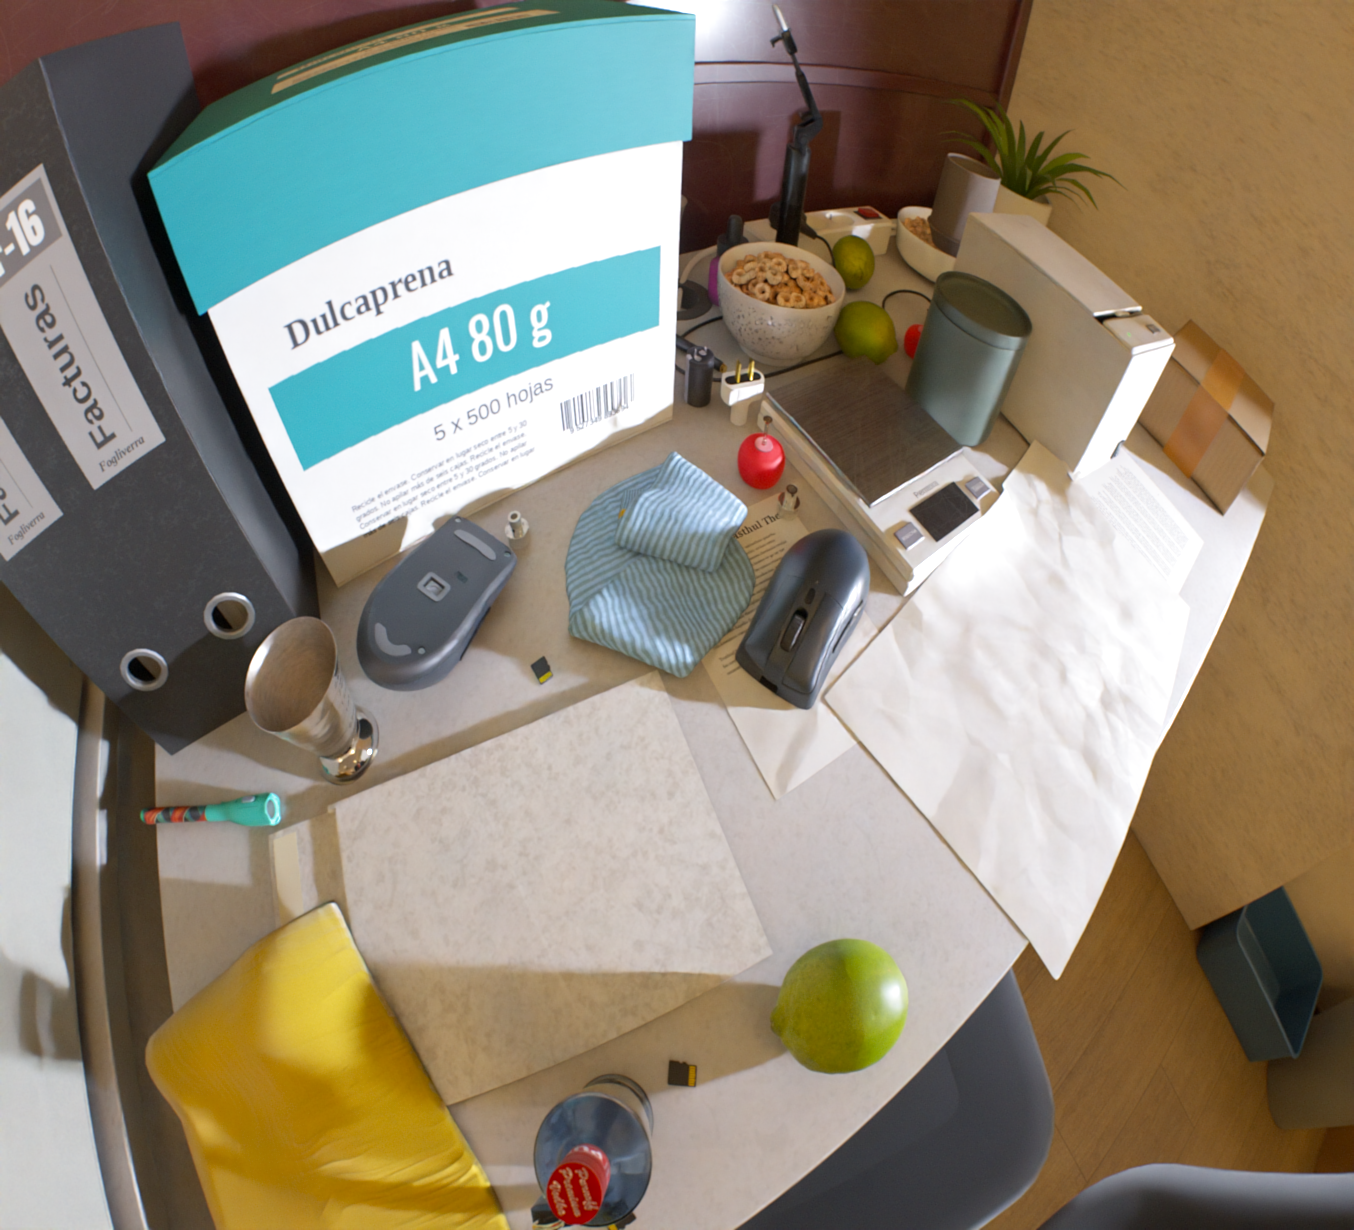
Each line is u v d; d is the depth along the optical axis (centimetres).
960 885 29.6
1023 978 88.8
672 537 38.7
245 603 28.4
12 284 11.0
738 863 30.4
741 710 35.2
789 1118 23.5
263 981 20.9
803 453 44.8
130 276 15.9
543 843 30.1
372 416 32.6
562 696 35.3
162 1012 27.4
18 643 23.9
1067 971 88.5
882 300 63.8
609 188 32.1
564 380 40.1
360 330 28.7
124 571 21.9
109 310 15.0
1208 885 83.3
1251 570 65.1
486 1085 23.3
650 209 34.7
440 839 29.7
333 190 22.5
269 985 20.9
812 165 71.8
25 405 13.9
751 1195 21.5
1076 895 28.8
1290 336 47.6
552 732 33.5
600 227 33.6
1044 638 38.7
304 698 30.4
